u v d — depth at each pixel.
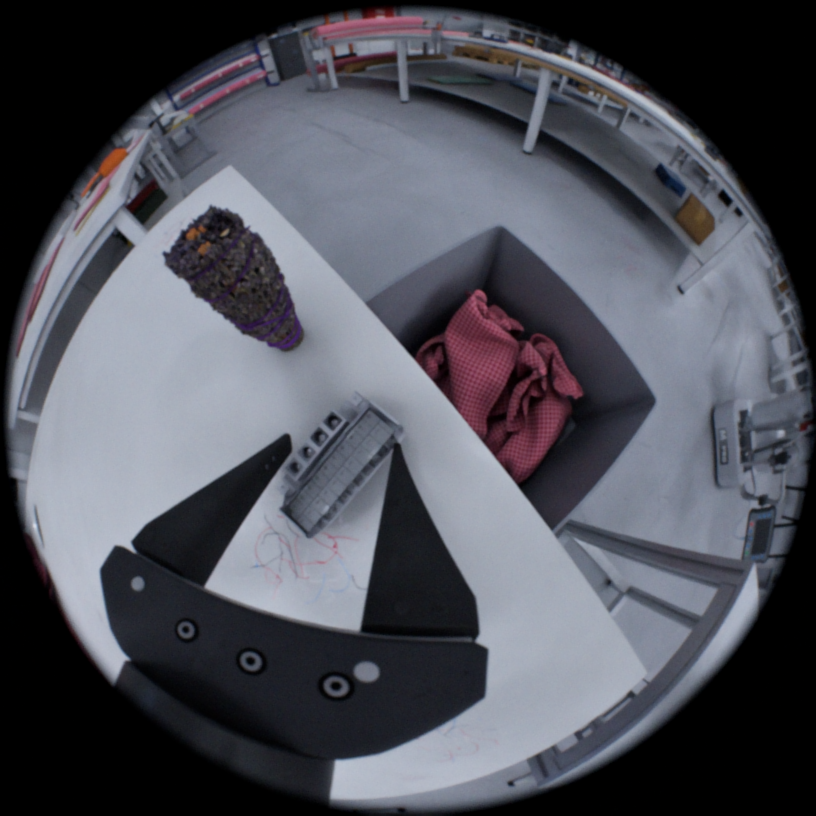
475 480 0.183
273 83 2.174
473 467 0.185
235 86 1.674
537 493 0.710
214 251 0.088
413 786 0.105
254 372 0.202
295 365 0.202
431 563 0.086
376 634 0.065
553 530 0.486
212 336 0.211
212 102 1.721
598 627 0.154
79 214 0.283
